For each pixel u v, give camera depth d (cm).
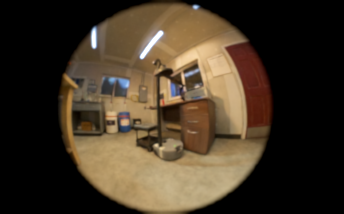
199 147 67.0
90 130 100.0
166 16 51.8
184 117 88.1
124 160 54.1
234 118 79.0
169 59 205.5
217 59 94.3
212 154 58.0
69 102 20.7
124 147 85.7
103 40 68.4
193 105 78.4
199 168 42.0
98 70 140.7
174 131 191.0
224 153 50.7
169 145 75.0
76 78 76.0
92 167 22.7
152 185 27.4
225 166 31.2
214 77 108.0
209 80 117.4
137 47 136.3
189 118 82.1
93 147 56.0
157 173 41.7
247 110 59.6
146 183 28.8
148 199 14.2
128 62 193.6
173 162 58.2
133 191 18.5
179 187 25.0
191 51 143.8
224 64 85.1
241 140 58.1
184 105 88.9
